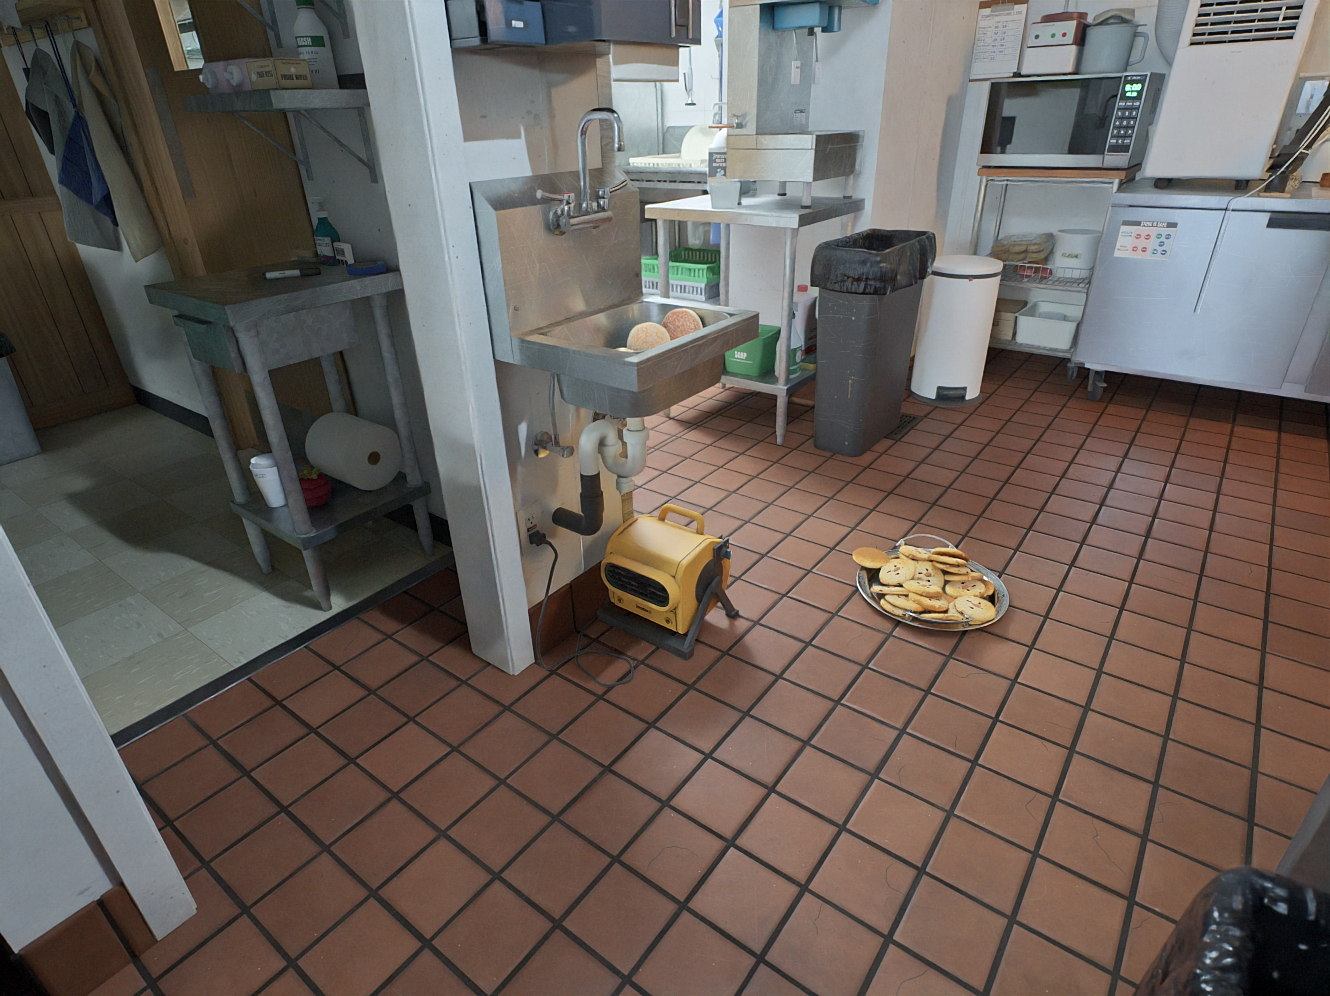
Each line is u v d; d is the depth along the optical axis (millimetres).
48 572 2294
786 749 1575
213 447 3146
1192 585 2057
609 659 1851
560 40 1254
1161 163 2917
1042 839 1367
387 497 2125
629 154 4594
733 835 1394
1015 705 1670
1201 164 2846
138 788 1535
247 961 1210
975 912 1247
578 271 1530
